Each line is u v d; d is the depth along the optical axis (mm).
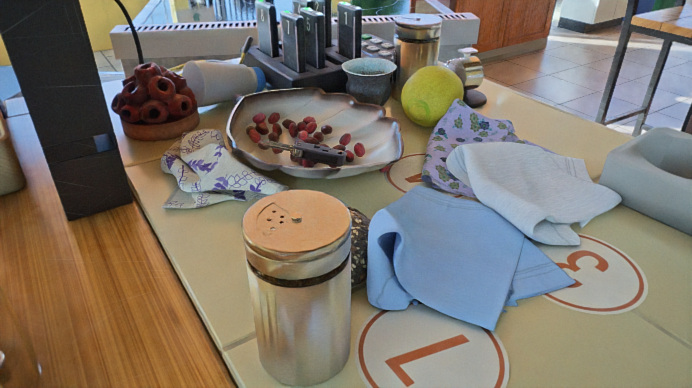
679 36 1774
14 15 378
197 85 664
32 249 438
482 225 445
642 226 464
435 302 371
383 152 531
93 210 480
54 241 448
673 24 1780
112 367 333
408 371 329
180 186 495
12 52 388
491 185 476
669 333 358
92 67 423
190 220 474
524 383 322
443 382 322
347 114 606
